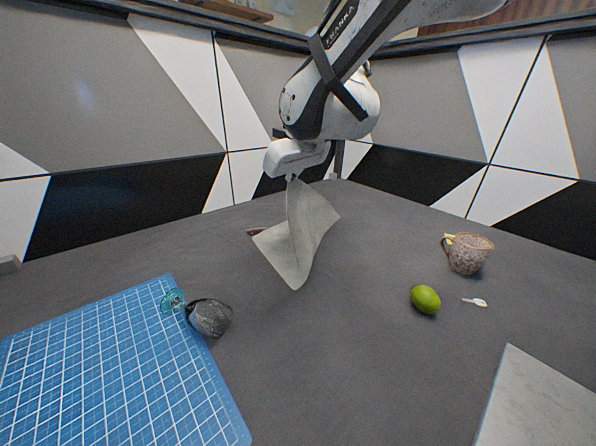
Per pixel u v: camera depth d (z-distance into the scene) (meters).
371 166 1.214
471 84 0.806
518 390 0.364
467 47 0.785
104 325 0.461
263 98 0.907
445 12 0.218
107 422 0.325
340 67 0.263
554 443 0.308
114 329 0.454
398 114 1.028
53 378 0.373
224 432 0.319
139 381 0.373
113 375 0.380
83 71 0.566
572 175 0.692
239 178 0.974
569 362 0.424
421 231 0.842
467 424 0.337
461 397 0.368
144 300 0.520
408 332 0.470
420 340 0.455
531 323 0.498
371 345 0.442
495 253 0.729
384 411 0.348
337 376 0.391
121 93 0.627
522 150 0.758
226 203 0.979
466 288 0.587
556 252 0.744
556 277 0.635
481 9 0.219
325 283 0.589
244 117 0.885
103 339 0.435
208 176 0.880
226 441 0.311
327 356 0.421
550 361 0.424
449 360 0.421
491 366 0.413
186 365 0.397
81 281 0.571
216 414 0.337
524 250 0.749
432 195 1.021
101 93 0.601
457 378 0.393
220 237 0.768
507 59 0.722
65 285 0.558
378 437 0.321
